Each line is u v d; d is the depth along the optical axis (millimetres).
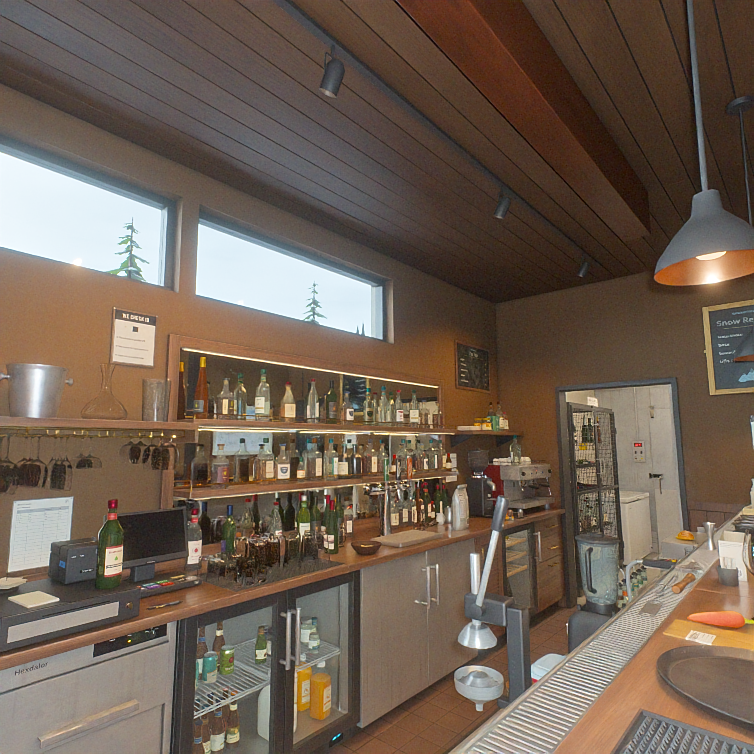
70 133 2365
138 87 2188
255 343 3051
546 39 1923
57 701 1635
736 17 1852
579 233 3699
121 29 1888
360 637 2658
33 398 1936
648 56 2028
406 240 3807
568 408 5278
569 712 863
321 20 1846
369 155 2694
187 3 1782
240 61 2040
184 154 2683
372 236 3732
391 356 4048
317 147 2621
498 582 3796
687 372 4250
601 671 1021
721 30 1910
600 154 2360
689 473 4174
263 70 2088
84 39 1935
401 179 2936
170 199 2800
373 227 3579
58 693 1639
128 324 2474
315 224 3527
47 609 1592
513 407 5261
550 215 3407
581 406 5486
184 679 1917
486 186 3021
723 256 1145
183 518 2353
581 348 4853
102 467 2340
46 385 1963
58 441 2214
